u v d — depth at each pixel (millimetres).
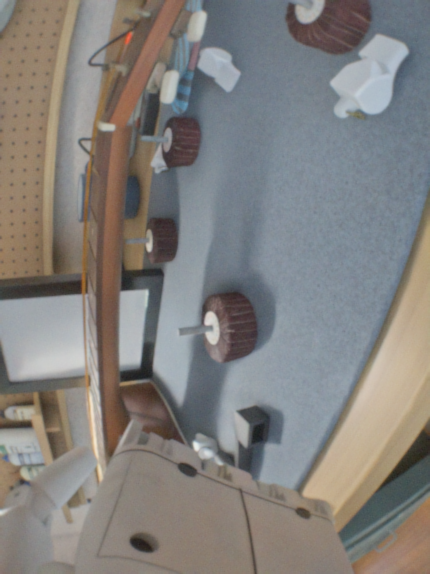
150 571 52
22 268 663
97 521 65
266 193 265
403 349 175
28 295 403
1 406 782
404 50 136
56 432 900
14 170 568
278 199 253
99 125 248
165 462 94
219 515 80
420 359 165
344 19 146
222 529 74
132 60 219
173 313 456
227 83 287
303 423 242
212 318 296
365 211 184
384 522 659
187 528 69
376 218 178
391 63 140
